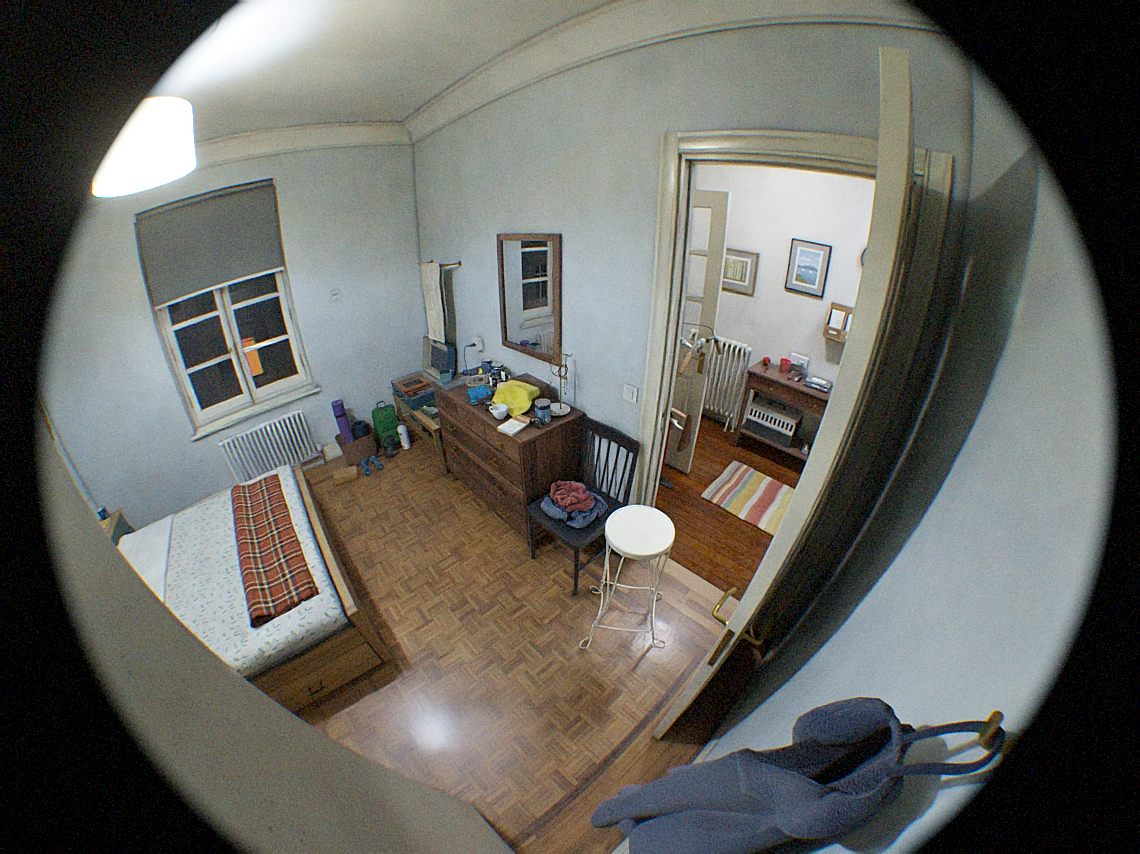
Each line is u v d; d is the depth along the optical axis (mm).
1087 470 107
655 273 1518
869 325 392
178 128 498
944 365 677
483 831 815
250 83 933
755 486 2941
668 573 2218
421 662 1640
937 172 621
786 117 881
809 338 2902
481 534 2492
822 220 2406
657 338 1656
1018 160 234
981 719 114
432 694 1492
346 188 2354
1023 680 96
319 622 1248
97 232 988
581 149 1518
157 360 1714
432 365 3512
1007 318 318
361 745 1193
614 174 1464
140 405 1679
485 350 2811
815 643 824
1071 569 97
